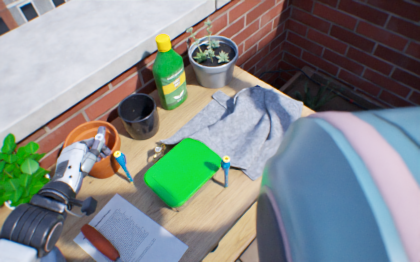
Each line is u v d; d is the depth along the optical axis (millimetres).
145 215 804
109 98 964
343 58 1481
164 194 755
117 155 744
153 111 878
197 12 997
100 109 961
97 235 752
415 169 89
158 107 1019
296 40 1615
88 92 852
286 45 1685
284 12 1494
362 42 1361
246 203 808
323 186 98
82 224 801
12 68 855
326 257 89
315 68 1641
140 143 939
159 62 864
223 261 1296
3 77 836
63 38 921
